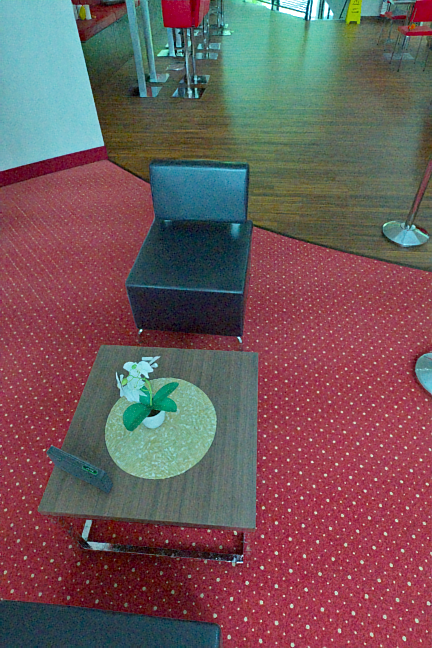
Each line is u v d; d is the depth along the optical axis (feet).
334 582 4.485
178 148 13.042
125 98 16.810
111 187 11.231
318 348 6.909
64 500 3.782
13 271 8.612
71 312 7.672
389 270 8.375
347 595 4.397
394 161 12.034
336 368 6.597
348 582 4.483
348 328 7.228
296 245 9.077
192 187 6.640
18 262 8.837
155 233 7.031
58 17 9.811
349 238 9.230
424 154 12.338
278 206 10.311
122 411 4.445
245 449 4.107
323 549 4.721
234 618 4.274
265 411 6.052
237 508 3.699
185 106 15.940
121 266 8.659
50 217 10.157
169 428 4.284
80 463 3.672
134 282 6.092
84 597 4.434
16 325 7.454
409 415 5.954
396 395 6.205
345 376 6.479
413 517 4.950
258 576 4.541
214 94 16.946
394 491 5.177
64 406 6.187
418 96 16.221
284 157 12.391
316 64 20.004
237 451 4.093
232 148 12.954
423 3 16.926
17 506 5.140
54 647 3.045
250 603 4.364
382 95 16.403
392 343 6.955
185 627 3.116
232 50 22.467
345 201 10.420
